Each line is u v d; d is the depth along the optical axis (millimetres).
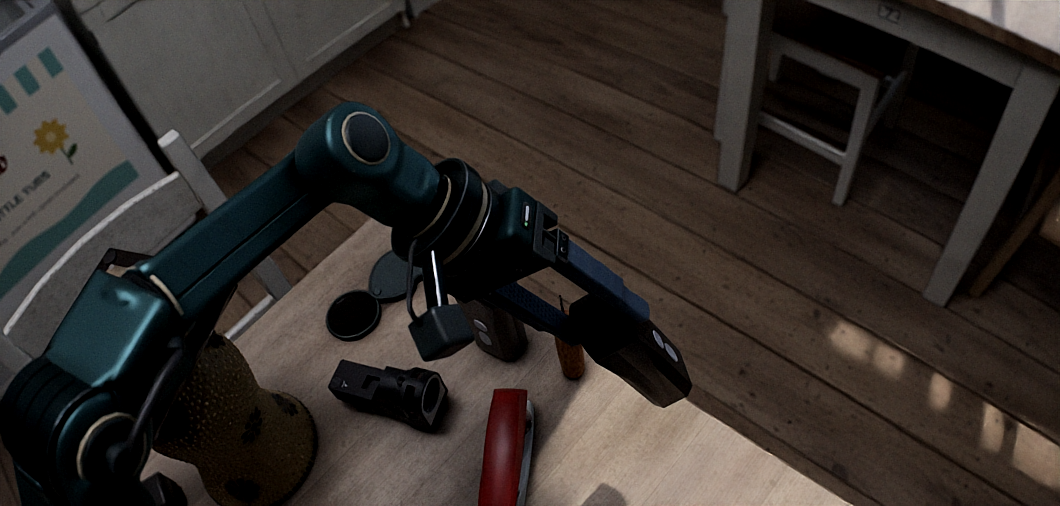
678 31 2225
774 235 1661
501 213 407
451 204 449
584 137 1969
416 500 623
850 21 1433
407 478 638
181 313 299
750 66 1421
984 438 1256
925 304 1474
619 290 464
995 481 1196
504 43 2317
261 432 600
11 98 1329
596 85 2106
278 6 2002
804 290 1553
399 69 2316
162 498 612
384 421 679
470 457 643
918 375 1373
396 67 2326
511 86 2164
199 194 838
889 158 1759
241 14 1926
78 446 246
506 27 2375
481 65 2256
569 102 2073
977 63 1021
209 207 856
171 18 1756
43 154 1458
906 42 1370
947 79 1921
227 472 593
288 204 361
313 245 1871
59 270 731
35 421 243
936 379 1359
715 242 1676
